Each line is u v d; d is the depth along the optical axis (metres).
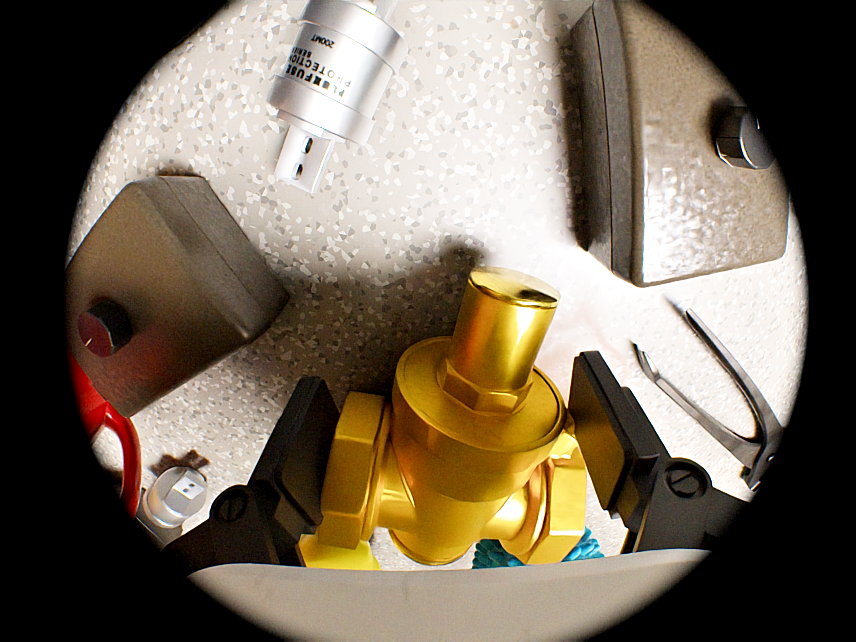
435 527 0.103
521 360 0.087
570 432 0.107
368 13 0.065
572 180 0.107
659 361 0.139
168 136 0.098
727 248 0.081
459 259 0.118
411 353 0.112
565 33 0.088
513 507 0.107
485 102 0.097
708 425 0.143
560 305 0.126
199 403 0.146
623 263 0.089
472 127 0.100
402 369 0.102
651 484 0.067
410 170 0.106
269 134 0.100
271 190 0.107
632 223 0.081
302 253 0.117
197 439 0.156
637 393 0.146
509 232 0.114
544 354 0.136
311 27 0.067
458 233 0.114
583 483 0.106
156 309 0.087
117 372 0.096
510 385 0.091
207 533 0.069
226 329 0.090
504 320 0.082
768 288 0.124
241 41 0.087
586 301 0.126
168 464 0.166
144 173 0.103
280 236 0.114
